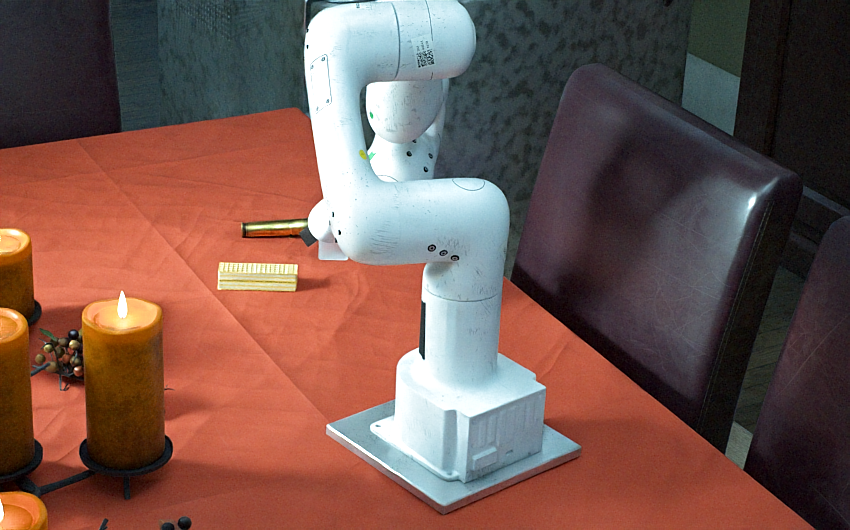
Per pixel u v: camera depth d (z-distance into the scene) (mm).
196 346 2095
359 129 1794
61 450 1883
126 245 2326
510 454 1867
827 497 1897
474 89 2981
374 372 2059
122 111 4856
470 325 1821
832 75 3933
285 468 1871
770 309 3977
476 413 1812
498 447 1851
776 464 1970
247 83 3107
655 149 2172
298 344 2110
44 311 2155
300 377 2041
